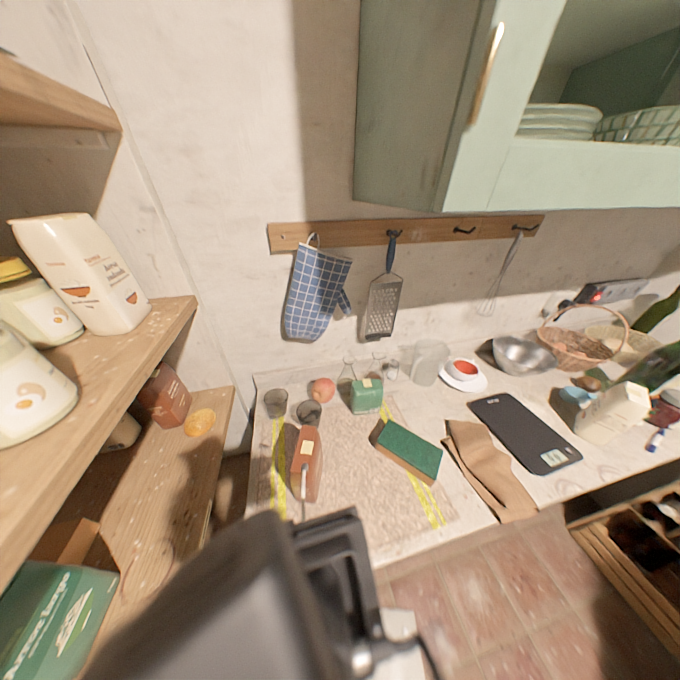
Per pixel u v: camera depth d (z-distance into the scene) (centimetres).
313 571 13.1
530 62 16.0
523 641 81.2
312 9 31.5
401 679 74.2
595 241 71.7
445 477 50.0
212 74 32.9
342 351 74.4
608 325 100.9
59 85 22.4
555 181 22.0
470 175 19.8
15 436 18.8
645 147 22.5
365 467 51.4
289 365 72.5
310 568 13.0
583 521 100.8
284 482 48.8
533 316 88.2
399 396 69.5
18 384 18.3
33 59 26.5
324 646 6.6
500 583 93.2
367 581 14.6
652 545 95.8
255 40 32.0
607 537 92.0
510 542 103.9
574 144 20.7
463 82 17.1
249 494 47.2
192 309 45.4
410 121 23.8
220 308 55.1
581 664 77.3
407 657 77.7
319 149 41.1
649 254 82.2
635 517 98.3
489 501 45.8
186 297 46.1
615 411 50.6
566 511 114.0
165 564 34.5
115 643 5.3
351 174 44.7
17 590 22.3
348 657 9.6
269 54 33.1
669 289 86.0
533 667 76.8
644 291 92.2
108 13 28.0
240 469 84.9
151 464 47.0
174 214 41.8
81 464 19.8
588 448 55.6
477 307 77.2
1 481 17.1
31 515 15.9
